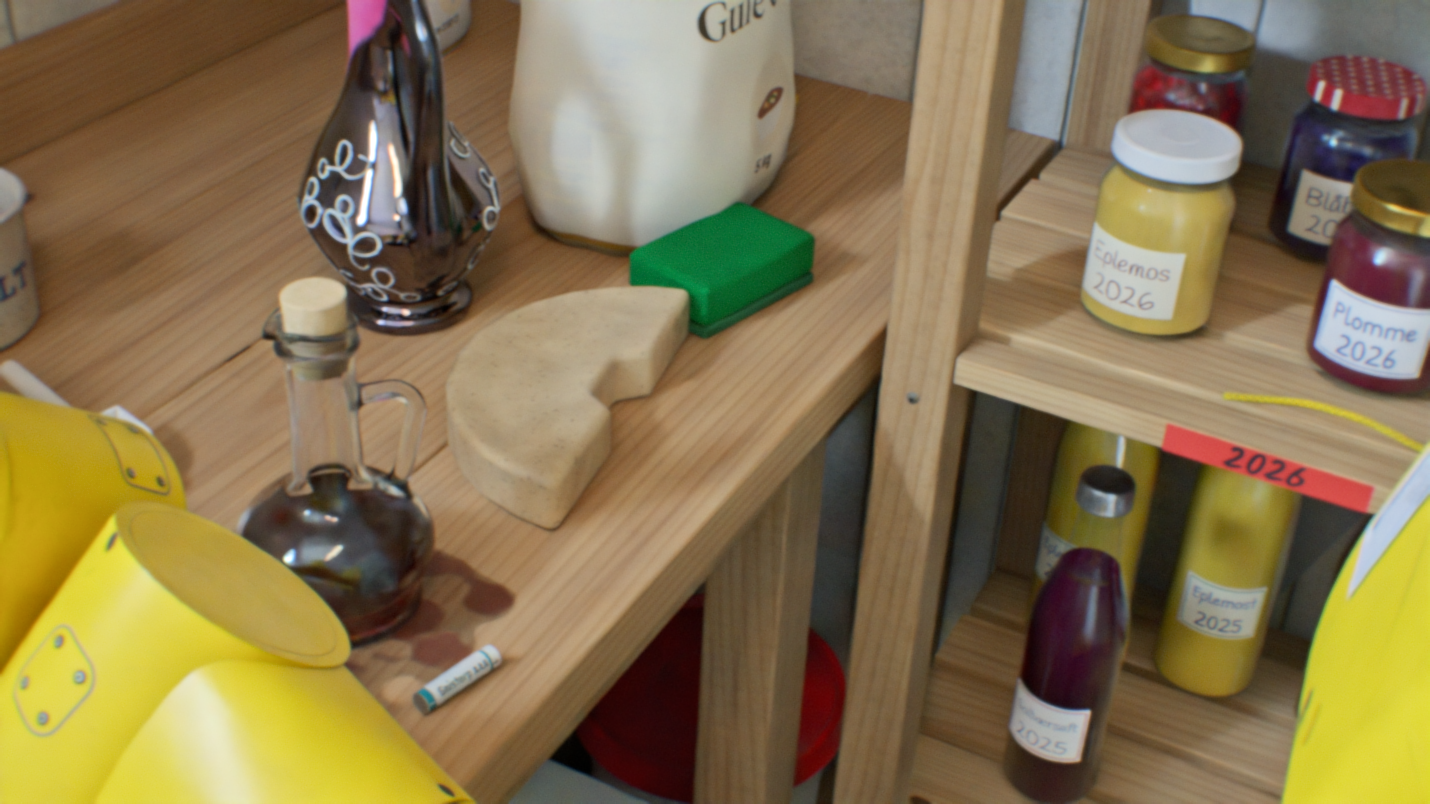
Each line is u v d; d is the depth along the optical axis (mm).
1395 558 274
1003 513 1436
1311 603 1394
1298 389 991
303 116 1267
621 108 1050
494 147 1241
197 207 1145
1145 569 1453
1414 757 224
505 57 1375
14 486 494
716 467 934
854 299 1090
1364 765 234
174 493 560
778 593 1134
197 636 469
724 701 1205
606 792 1231
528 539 875
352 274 1002
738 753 1223
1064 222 1147
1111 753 1283
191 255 1092
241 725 462
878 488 1069
